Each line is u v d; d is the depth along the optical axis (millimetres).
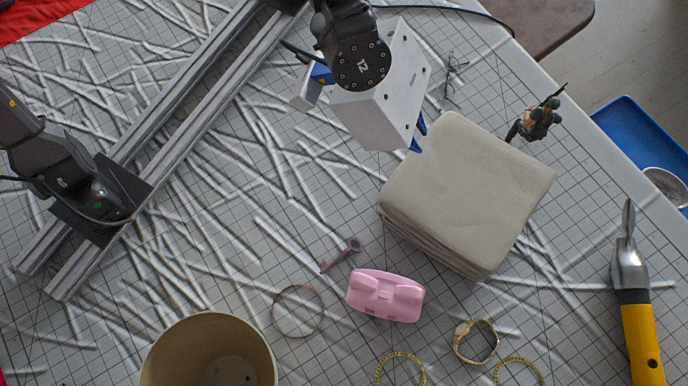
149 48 1007
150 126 910
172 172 900
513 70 935
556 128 887
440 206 727
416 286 707
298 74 962
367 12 452
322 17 528
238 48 993
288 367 770
